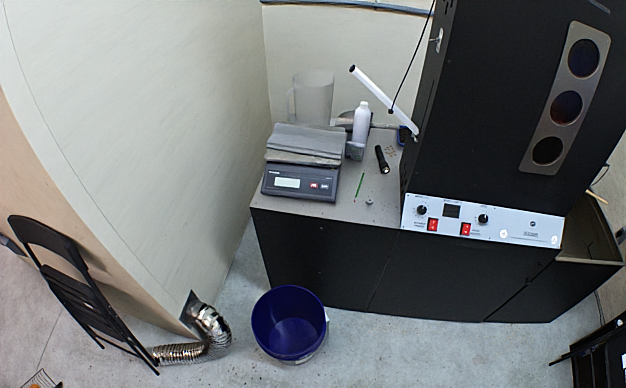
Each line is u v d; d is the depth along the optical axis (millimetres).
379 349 1352
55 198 541
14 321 1217
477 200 870
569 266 921
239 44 1314
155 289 930
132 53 656
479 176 800
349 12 1425
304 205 977
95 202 626
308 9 1449
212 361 1288
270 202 985
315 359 1321
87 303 908
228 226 1566
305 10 1456
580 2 376
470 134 707
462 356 1297
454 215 889
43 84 407
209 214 1318
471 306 1254
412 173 846
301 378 1254
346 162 1128
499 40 514
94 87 556
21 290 1389
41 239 750
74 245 693
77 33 455
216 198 1372
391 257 1044
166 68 823
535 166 719
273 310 1320
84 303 951
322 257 1127
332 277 1236
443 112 681
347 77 1725
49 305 1364
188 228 1137
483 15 486
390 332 1413
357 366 1295
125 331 951
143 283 859
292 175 990
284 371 1276
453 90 632
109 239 690
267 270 1303
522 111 619
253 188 1905
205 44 1018
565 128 607
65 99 478
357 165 1117
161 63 792
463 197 873
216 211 1390
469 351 1312
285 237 1070
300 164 1005
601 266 884
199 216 1222
